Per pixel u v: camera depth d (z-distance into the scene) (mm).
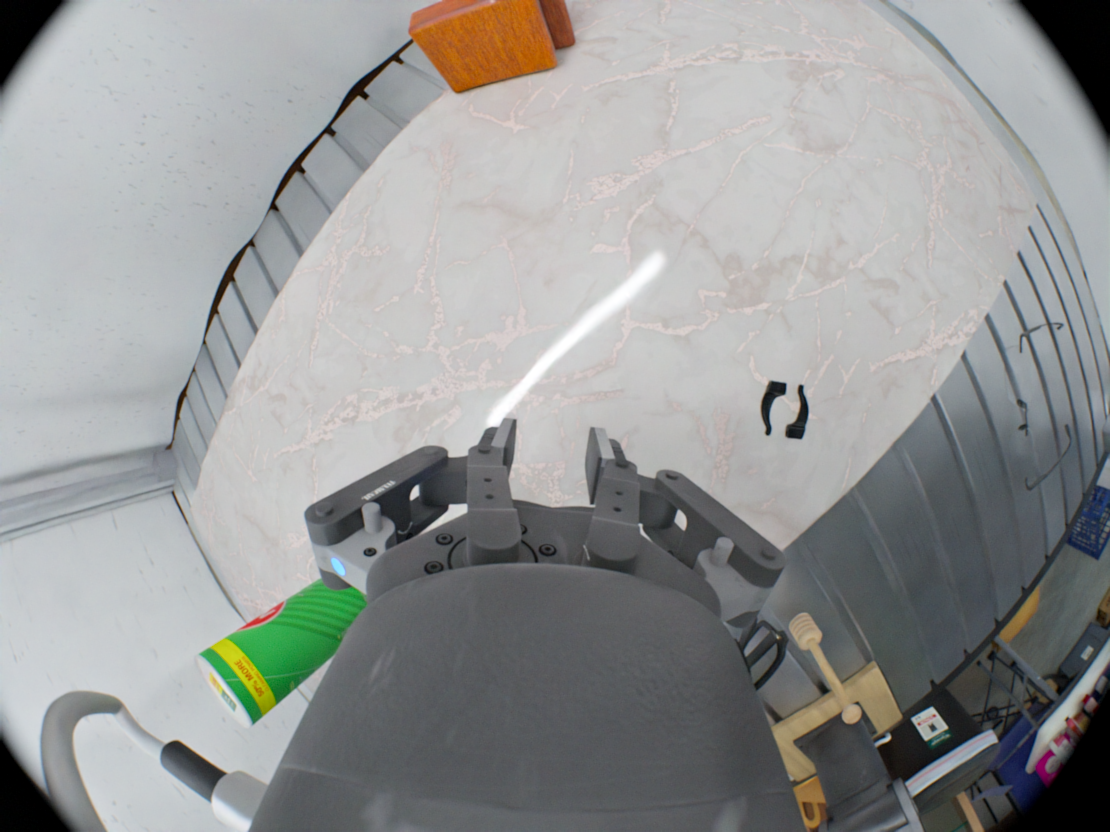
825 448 205
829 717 203
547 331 244
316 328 294
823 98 166
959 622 177
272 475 333
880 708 187
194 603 363
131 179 143
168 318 293
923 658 191
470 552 74
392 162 260
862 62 144
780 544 218
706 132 199
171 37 80
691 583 76
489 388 258
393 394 279
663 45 193
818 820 466
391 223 265
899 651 191
